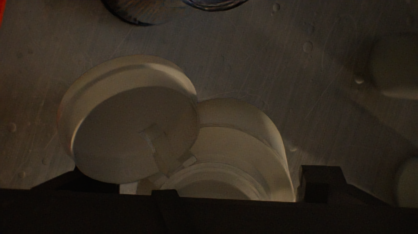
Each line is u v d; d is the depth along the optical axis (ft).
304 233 0.700
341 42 1.748
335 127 1.758
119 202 0.733
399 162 1.824
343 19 1.746
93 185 0.868
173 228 0.642
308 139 1.736
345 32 1.750
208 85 1.644
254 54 1.676
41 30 1.515
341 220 0.726
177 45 1.614
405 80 1.814
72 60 1.540
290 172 1.726
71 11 1.533
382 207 0.760
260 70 1.683
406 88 1.817
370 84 1.782
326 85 1.742
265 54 1.685
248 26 1.666
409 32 1.809
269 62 1.689
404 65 1.811
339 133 1.763
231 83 1.662
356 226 0.717
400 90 1.812
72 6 1.533
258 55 1.679
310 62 1.724
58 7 1.523
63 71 1.535
